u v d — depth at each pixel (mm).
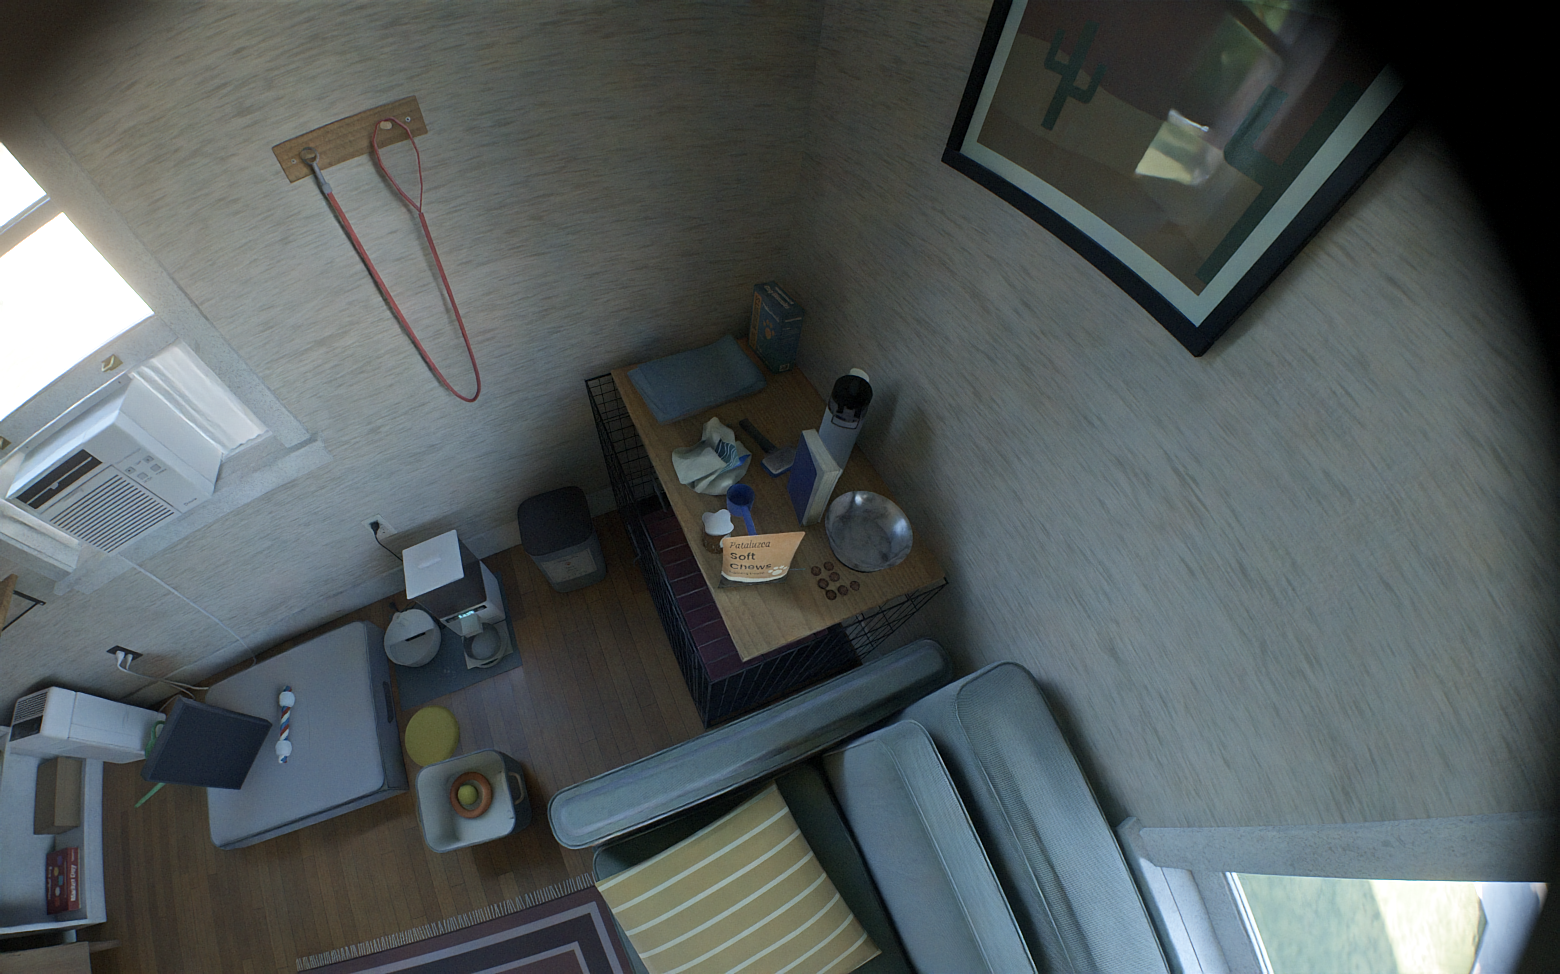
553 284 894
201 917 1078
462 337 910
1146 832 599
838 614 883
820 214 848
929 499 942
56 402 520
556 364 1092
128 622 1007
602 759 1395
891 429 970
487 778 1350
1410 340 171
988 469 751
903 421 921
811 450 816
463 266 770
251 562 1127
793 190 870
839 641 1549
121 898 1048
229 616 1250
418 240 682
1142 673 571
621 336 1095
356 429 973
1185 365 377
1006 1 298
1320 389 256
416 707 1431
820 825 916
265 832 1133
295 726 1233
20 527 611
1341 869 299
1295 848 356
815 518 939
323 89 399
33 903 836
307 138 438
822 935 734
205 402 755
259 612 1316
